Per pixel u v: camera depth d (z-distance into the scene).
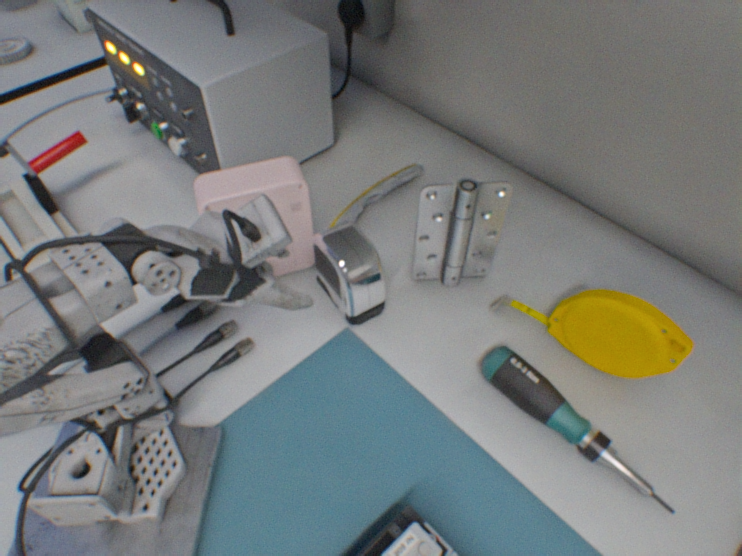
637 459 0.472
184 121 0.653
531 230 0.661
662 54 0.525
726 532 0.431
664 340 0.455
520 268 0.620
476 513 0.441
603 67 0.578
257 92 0.618
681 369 0.532
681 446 0.479
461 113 0.771
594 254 0.635
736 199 0.546
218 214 0.419
